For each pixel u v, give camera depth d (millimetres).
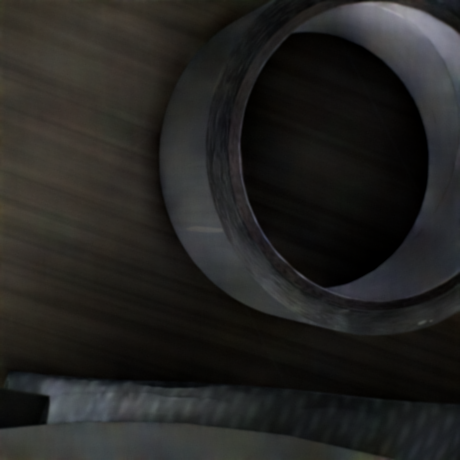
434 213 353
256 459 59
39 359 331
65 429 63
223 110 293
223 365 347
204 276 345
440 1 310
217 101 293
